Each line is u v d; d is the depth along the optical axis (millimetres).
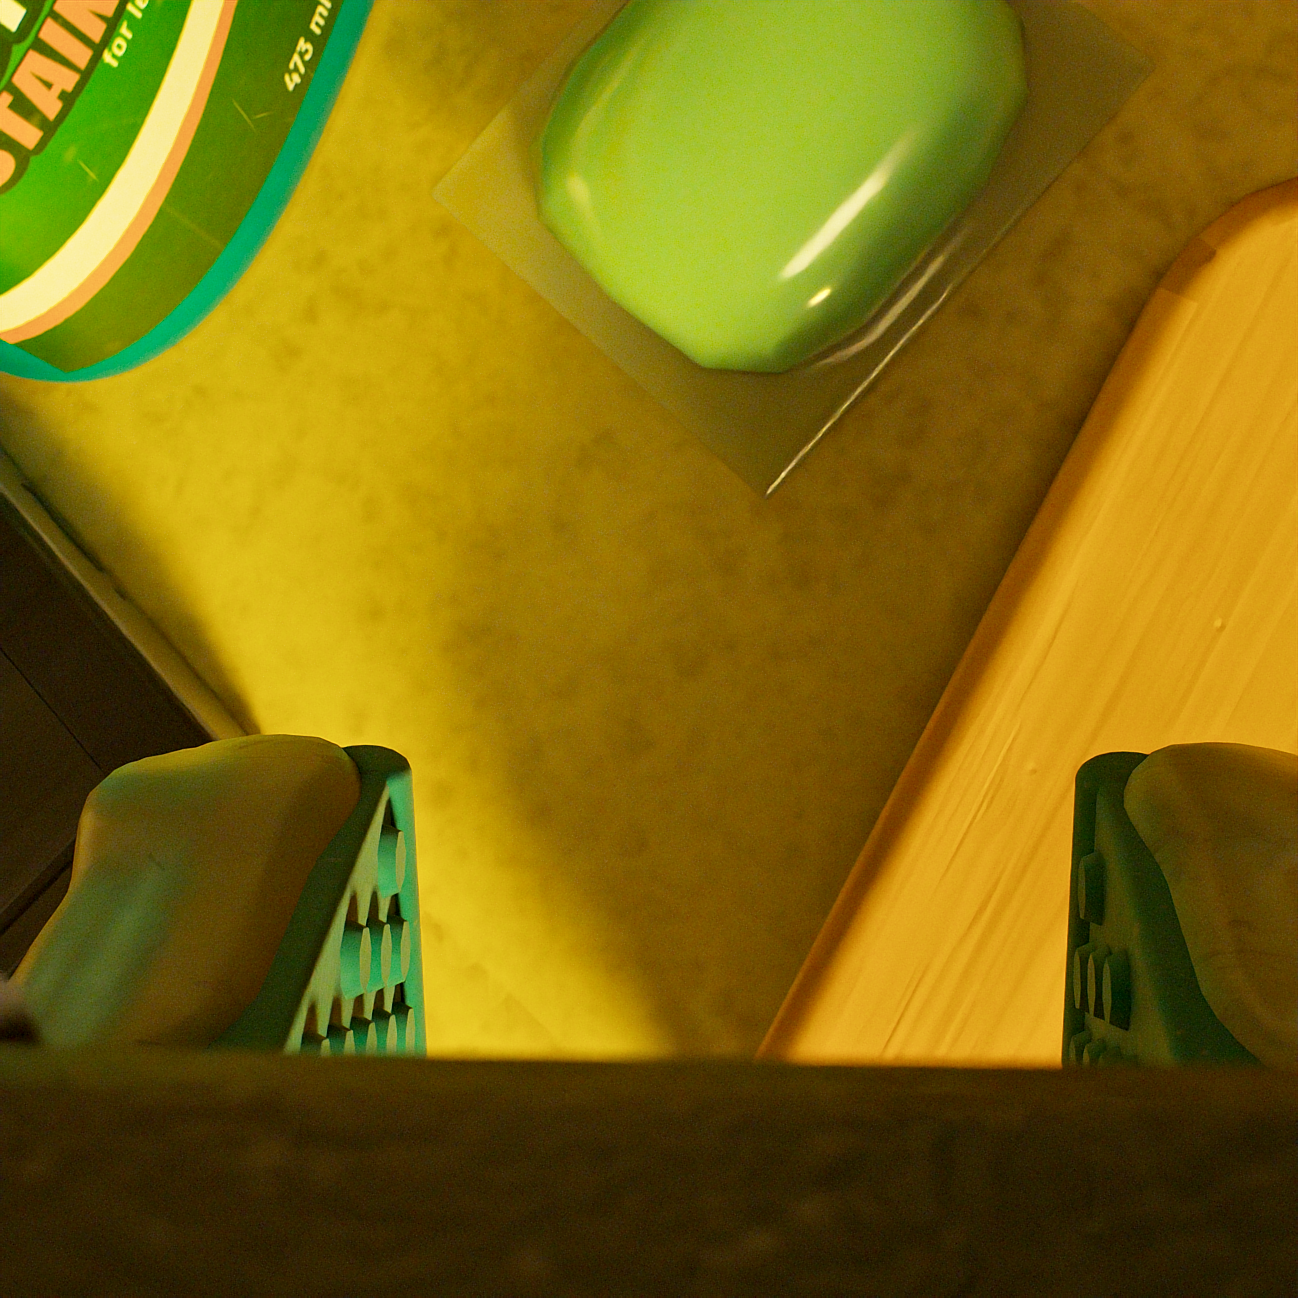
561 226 265
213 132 267
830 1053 220
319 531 284
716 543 272
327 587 283
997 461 265
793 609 268
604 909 269
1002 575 263
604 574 274
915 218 253
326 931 103
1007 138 258
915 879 220
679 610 272
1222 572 217
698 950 266
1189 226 263
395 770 116
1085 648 219
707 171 256
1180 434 220
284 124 278
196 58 260
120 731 271
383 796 115
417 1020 121
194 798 111
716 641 270
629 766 271
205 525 288
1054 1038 215
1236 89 264
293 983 99
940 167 252
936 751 222
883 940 220
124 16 247
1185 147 264
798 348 257
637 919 268
